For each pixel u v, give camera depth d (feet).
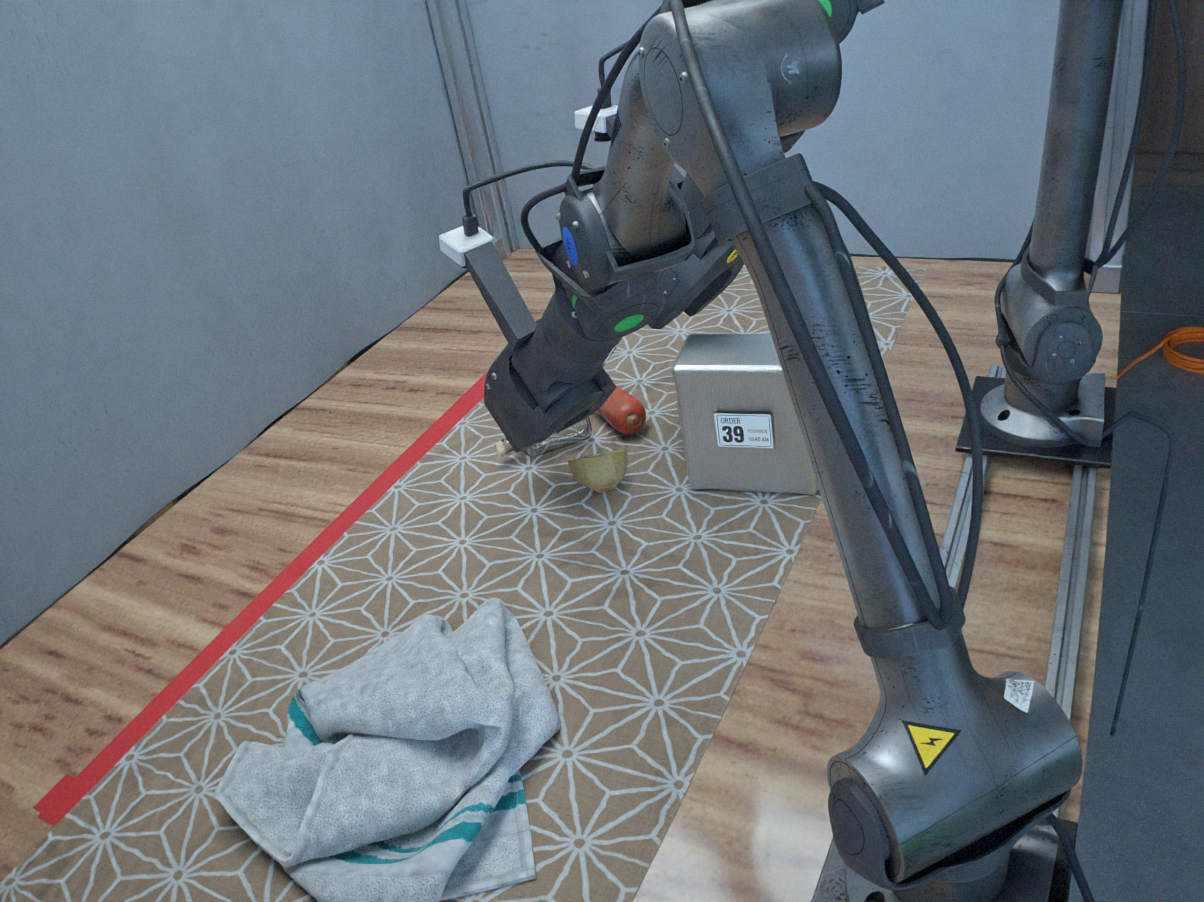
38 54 2.786
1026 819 1.539
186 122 3.335
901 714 1.438
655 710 2.275
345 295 4.206
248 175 3.613
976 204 3.956
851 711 2.174
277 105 3.706
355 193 4.143
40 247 2.911
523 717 2.224
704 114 1.112
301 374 3.999
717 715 2.230
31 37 2.756
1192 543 5.649
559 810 2.078
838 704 2.198
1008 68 3.601
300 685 2.549
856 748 1.474
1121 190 2.426
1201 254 8.829
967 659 1.440
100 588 3.097
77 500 3.123
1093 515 2.487
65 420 3.059
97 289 3.108
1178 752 4.471
